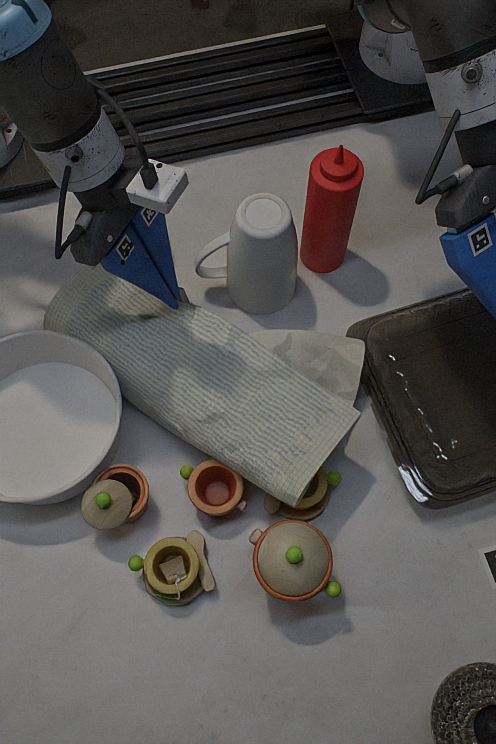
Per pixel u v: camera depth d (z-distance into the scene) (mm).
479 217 485
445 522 703
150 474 724
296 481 628
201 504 671
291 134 898
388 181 876
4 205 864
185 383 675
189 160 891
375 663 650
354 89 892
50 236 845
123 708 636
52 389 756
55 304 730
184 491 717
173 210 859
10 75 451
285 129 894
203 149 882
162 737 626
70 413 744
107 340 703
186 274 822
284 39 935
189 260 830
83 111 491
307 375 728
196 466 728
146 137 868
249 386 666
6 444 731
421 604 671
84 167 517
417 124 913
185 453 733
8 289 815
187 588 670
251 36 2002
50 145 499
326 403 658
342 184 679
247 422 654
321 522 703
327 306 804
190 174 882
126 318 707
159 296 668
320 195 692
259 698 639
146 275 639
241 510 709
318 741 624
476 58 427
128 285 725
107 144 520
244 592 676
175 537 661
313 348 724
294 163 888
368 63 900
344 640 658
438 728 569
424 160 889
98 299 720
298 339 721
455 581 680
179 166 887
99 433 735
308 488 702
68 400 750
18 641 659
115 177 547
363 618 666
